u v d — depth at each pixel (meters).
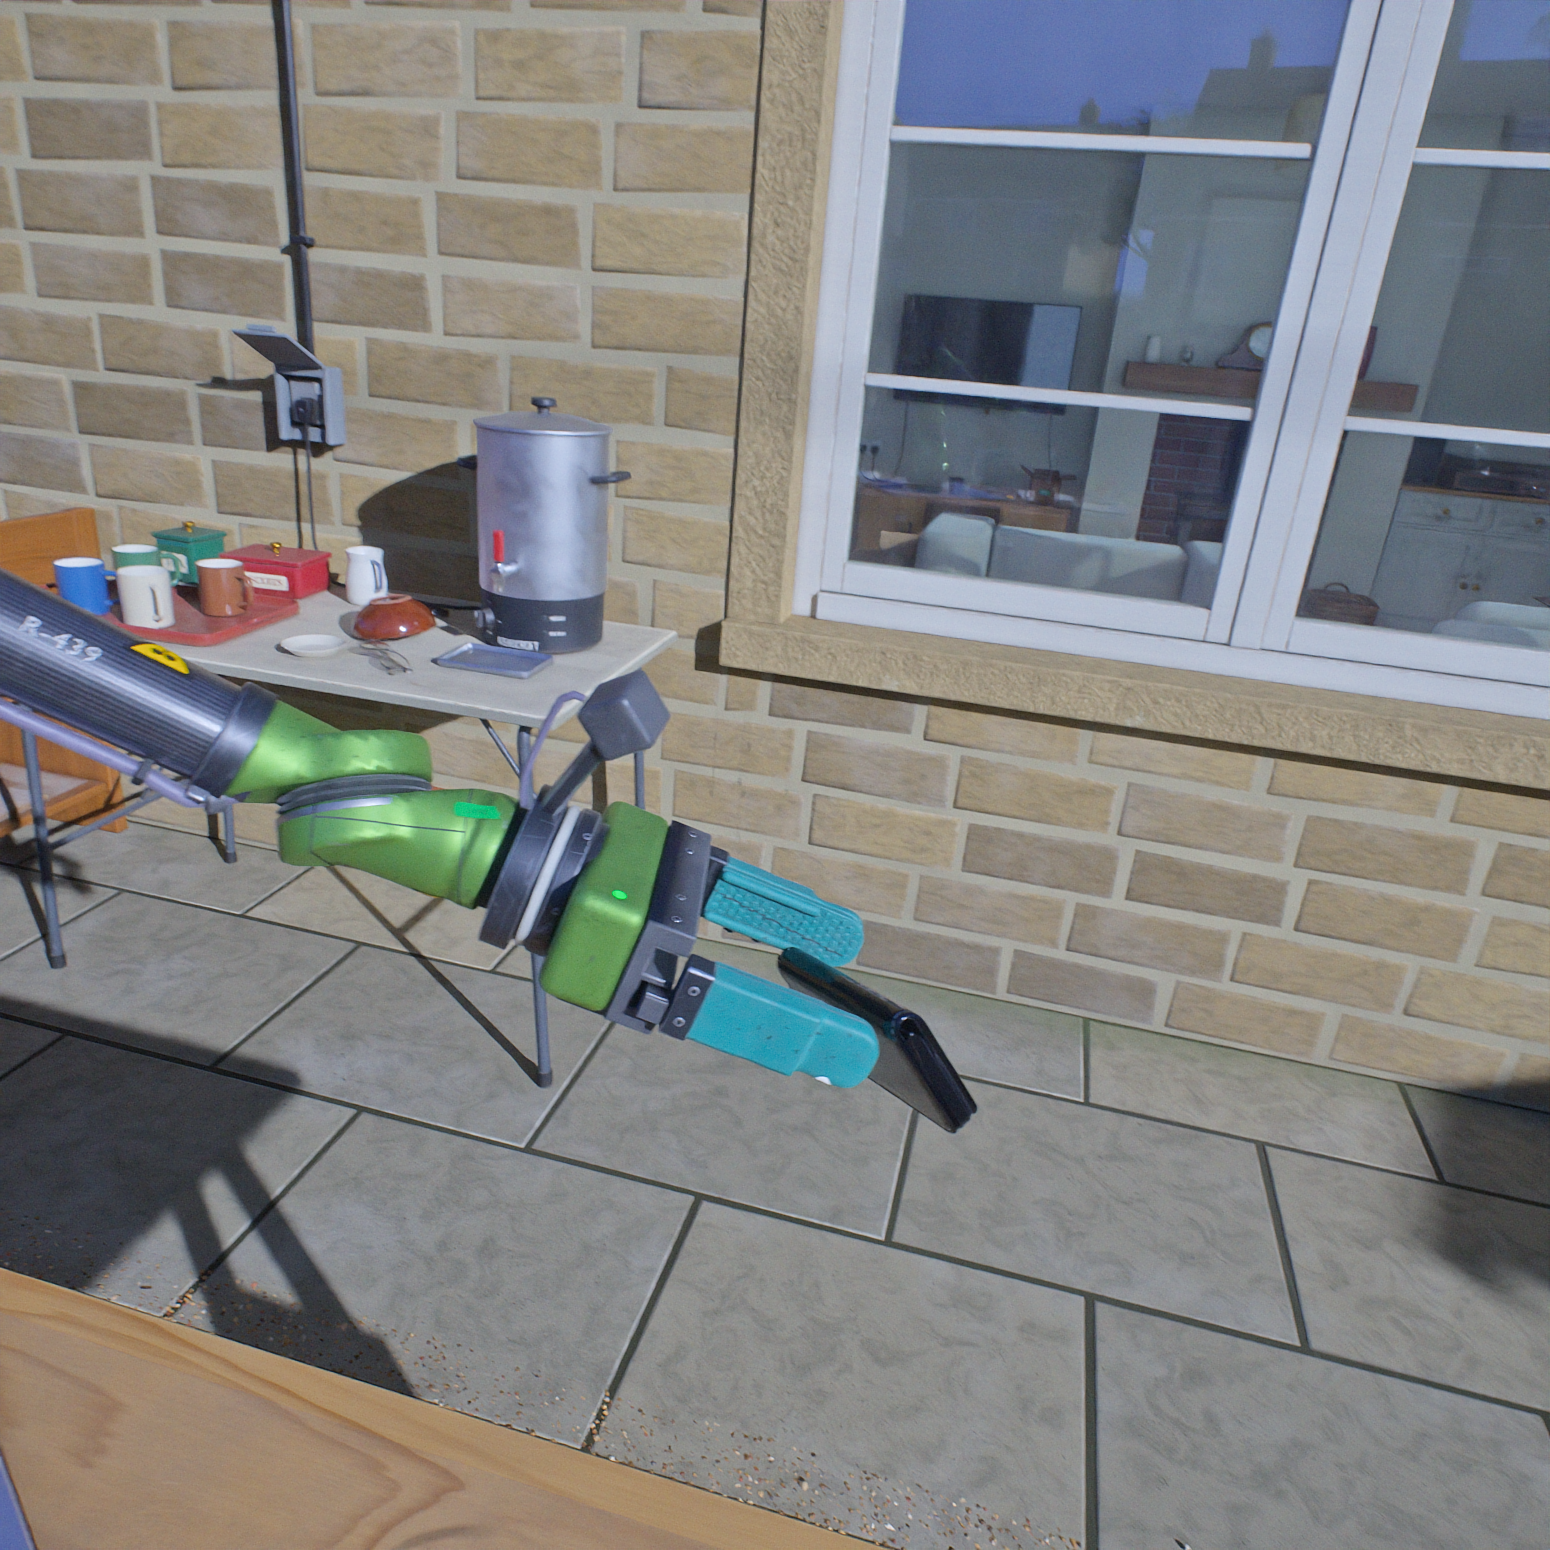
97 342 2.379
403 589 2.389
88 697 0.390
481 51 1.976
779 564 2.150
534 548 1.901
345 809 0.420
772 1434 1.398
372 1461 0.553
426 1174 1.767
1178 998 2.253
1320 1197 1.872
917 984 2.406
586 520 1.924
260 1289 1.541
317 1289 1.548
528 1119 1.902
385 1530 0.522
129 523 2.513
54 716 0.395
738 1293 1.596
